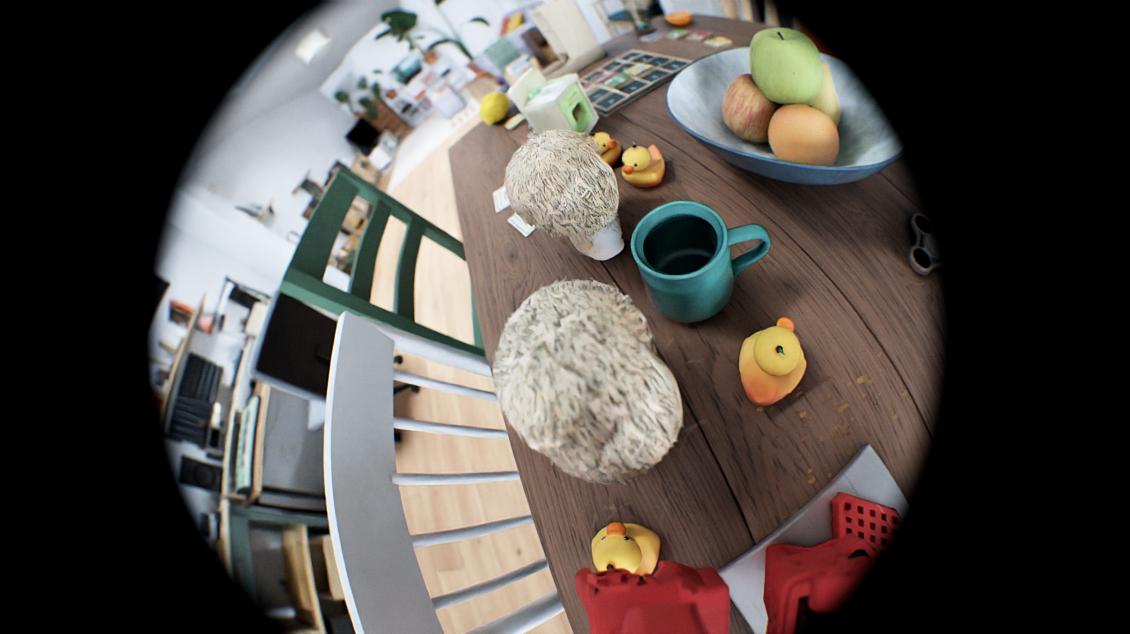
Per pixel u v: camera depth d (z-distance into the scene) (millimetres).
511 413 156
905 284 140
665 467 212
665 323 257
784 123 178
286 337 959
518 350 154
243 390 1424
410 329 593
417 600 185
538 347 145
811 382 174
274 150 2467
